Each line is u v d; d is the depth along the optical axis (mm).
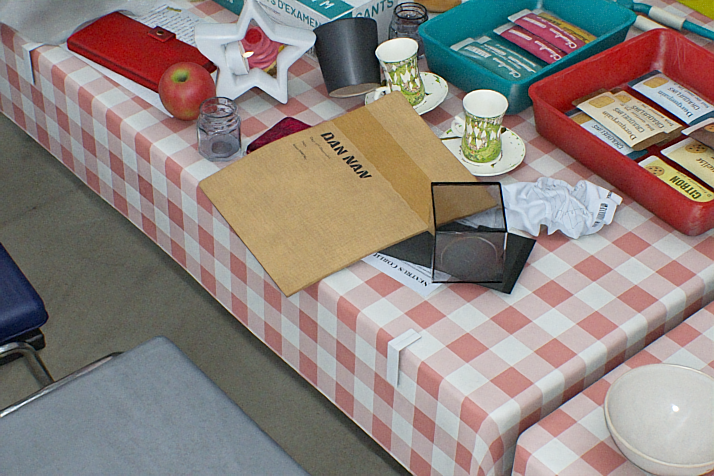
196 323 2568
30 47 1893
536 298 1540
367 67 1757
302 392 2443
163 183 1750
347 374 1589
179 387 1818
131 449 1738
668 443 1377
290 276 1561
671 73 1854
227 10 1974
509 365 1462
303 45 1751
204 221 1705
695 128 1724
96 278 2655
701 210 1580
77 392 1808
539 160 1726
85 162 1902
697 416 1381
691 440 1373
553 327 1506
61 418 1775
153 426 1767
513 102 1772
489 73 1759
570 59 1792
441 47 1804
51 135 1957
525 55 1894
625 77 1839
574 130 1690
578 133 1687
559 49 1879
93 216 2791
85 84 1833
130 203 1848
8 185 2861
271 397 2434
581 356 1474
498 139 1697
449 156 1696
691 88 1834
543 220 1617
